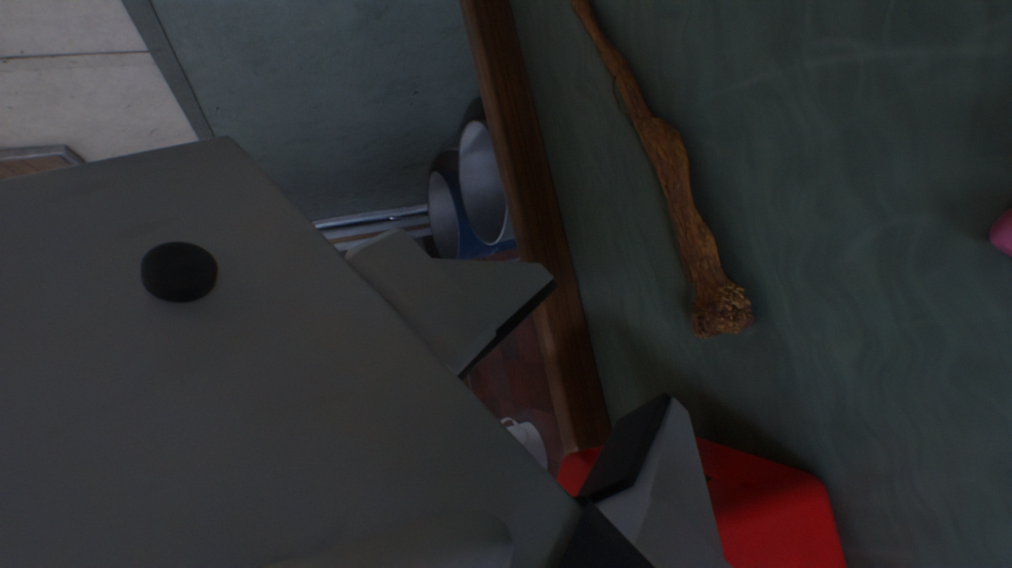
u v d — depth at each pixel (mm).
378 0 730
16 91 726
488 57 252
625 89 182
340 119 1116
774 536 133
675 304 193
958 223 104
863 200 121
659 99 178
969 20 95
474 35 253
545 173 257
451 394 52
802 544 136
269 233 52
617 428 102
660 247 194
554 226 256
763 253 151
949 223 106
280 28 740
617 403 246
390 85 1010
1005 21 90
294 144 1195
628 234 211
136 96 824
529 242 250
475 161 1316
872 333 126
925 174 108
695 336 186
